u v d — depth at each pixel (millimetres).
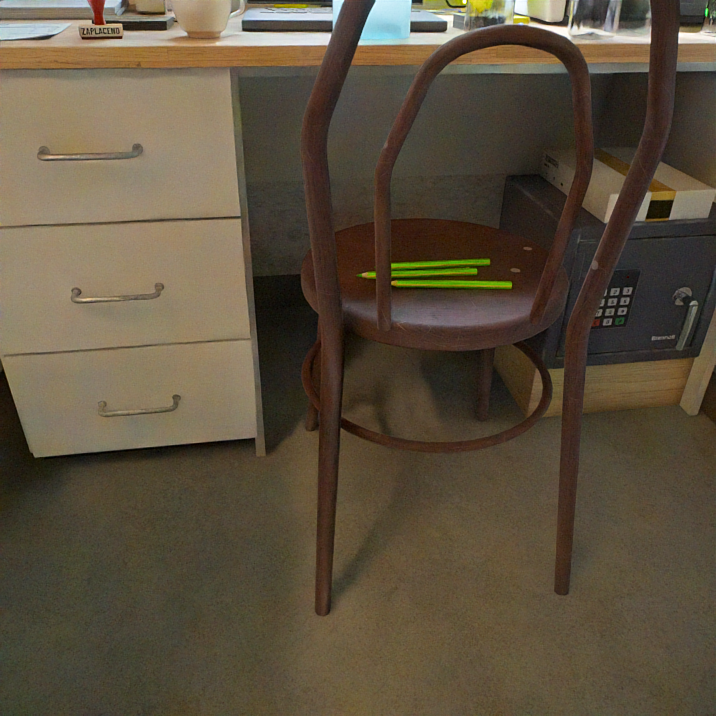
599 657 956
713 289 1320
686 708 894
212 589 1046
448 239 1083
